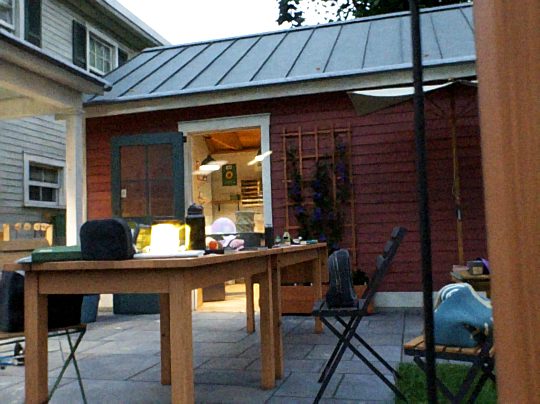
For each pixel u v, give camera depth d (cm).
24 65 483.3
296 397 255.2
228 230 304.6
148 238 238.4
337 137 541.9
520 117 19.5
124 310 572.2
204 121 579.5
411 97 482.4
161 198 590.6
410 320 467.2
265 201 555.7
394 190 522.8
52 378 308.7
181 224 568.1
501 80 20.0
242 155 980.3
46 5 842.4
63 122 868.2
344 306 247.4
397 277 517.4
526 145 19.4
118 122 611.1
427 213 29.2
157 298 567.1
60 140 857.9
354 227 531.5
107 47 1021.5
